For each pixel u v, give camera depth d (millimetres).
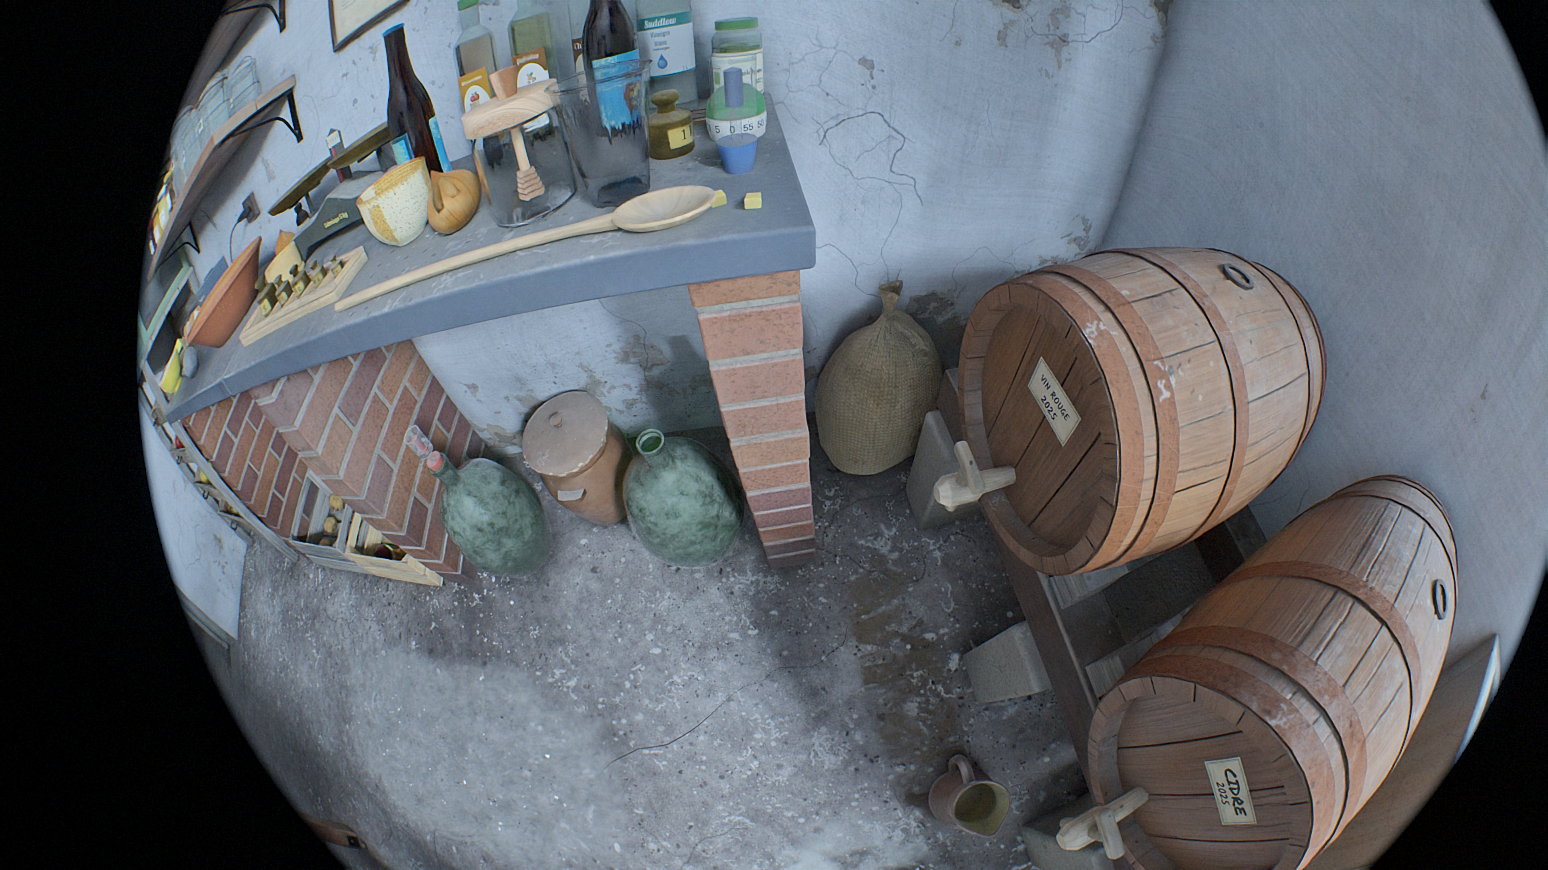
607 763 566
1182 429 336
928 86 695
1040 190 901
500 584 795
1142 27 645
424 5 316
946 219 905
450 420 839
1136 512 344
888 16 593
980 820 468
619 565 898
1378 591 154
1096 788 312
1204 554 632
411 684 512
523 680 647
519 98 264
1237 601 282
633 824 476
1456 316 199
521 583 812
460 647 645
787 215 343
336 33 220
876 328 933
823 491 1089
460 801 345
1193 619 321
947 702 741
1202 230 731
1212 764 192
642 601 847
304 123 280
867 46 624
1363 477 390
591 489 828
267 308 206
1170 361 349
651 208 336
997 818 449
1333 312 457
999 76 700
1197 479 343
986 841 504
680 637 803
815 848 500
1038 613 552
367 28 269
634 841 445
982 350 614
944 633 851
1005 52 667
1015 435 562
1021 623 591
